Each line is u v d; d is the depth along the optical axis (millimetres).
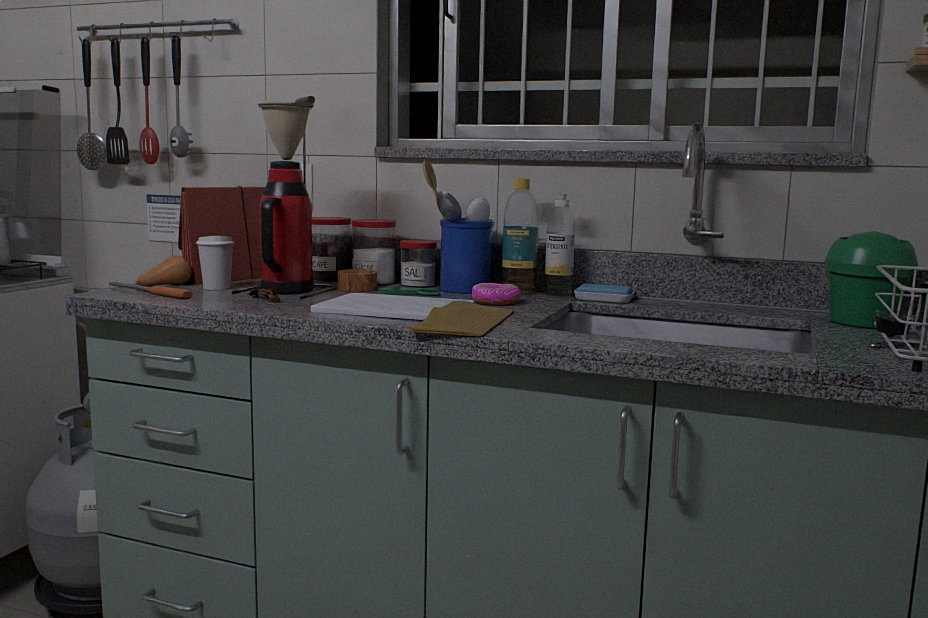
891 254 1488
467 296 1803
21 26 2369
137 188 2311
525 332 1425
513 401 1420
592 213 1861
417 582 1549
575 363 1326
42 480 2052
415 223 2022
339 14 2007
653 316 1701
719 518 1324
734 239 1760
